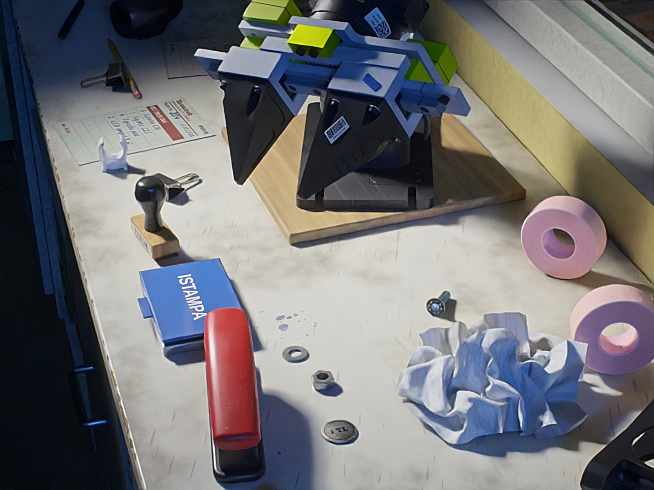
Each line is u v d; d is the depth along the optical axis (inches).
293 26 33.57
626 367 42.02
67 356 101.23
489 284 46.74
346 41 32.96
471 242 49.11
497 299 45.94
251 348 40.20
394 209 50.40
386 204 50.33
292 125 56.52
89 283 47.40
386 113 31.75
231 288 45.75
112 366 43.23
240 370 39.28
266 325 44.96
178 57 63.75
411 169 52.18
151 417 40.98
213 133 56.92
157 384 42.37
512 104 56.35
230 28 66.72
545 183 52.69
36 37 66.39
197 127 57.44
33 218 100.79
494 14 60.67
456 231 49.79
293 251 48.88
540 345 43.17
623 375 42.18
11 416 95.28
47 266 103.05
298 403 41.39
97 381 64.33
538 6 56.20
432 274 47.36
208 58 35.50
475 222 50.30
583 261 46.10
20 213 119.63
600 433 39.83
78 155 55.53
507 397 40.17
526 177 53.14
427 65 32.20
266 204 51.42
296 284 47.03
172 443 39.92
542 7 56.10
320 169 32.03
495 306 45.59
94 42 65.66
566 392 40.78
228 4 69.44
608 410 40.73
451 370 41.37
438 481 38.23
